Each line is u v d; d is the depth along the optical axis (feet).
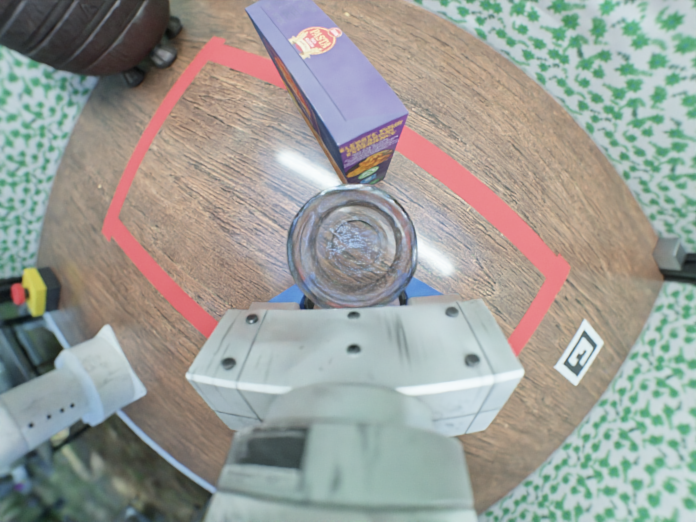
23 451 0.313
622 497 0.375
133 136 0.779
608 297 0.697
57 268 0.889
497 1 0.447
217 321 0.812
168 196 0.787
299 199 0.756
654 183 0.508
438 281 0.749
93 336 0.896
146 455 4.354
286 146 0.743
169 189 0.784
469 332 0.277
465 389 0.216
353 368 0.254
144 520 4.275
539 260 0.715
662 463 0.333
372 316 0.332
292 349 0.287
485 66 0.662
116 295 0.849
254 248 0.779
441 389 0.217
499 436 0.783
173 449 0.919
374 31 0.680
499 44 0.609
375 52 0.690
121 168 0.795
